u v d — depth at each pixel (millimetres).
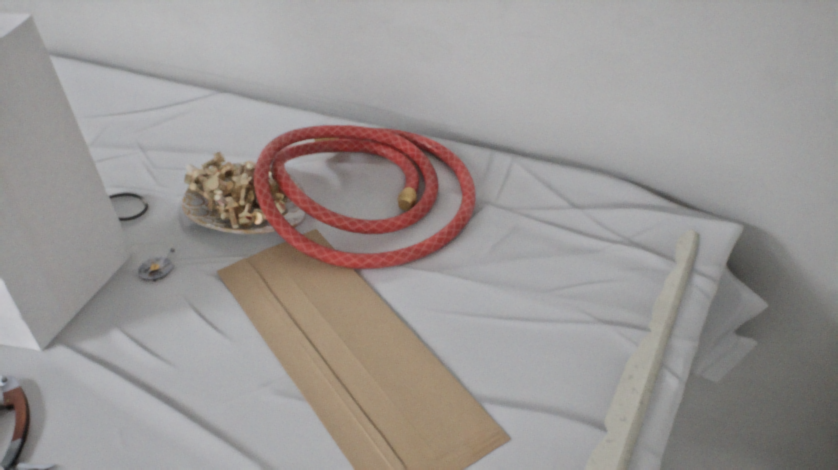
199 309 758
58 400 675
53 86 690
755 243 874
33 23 660
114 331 740
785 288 891
